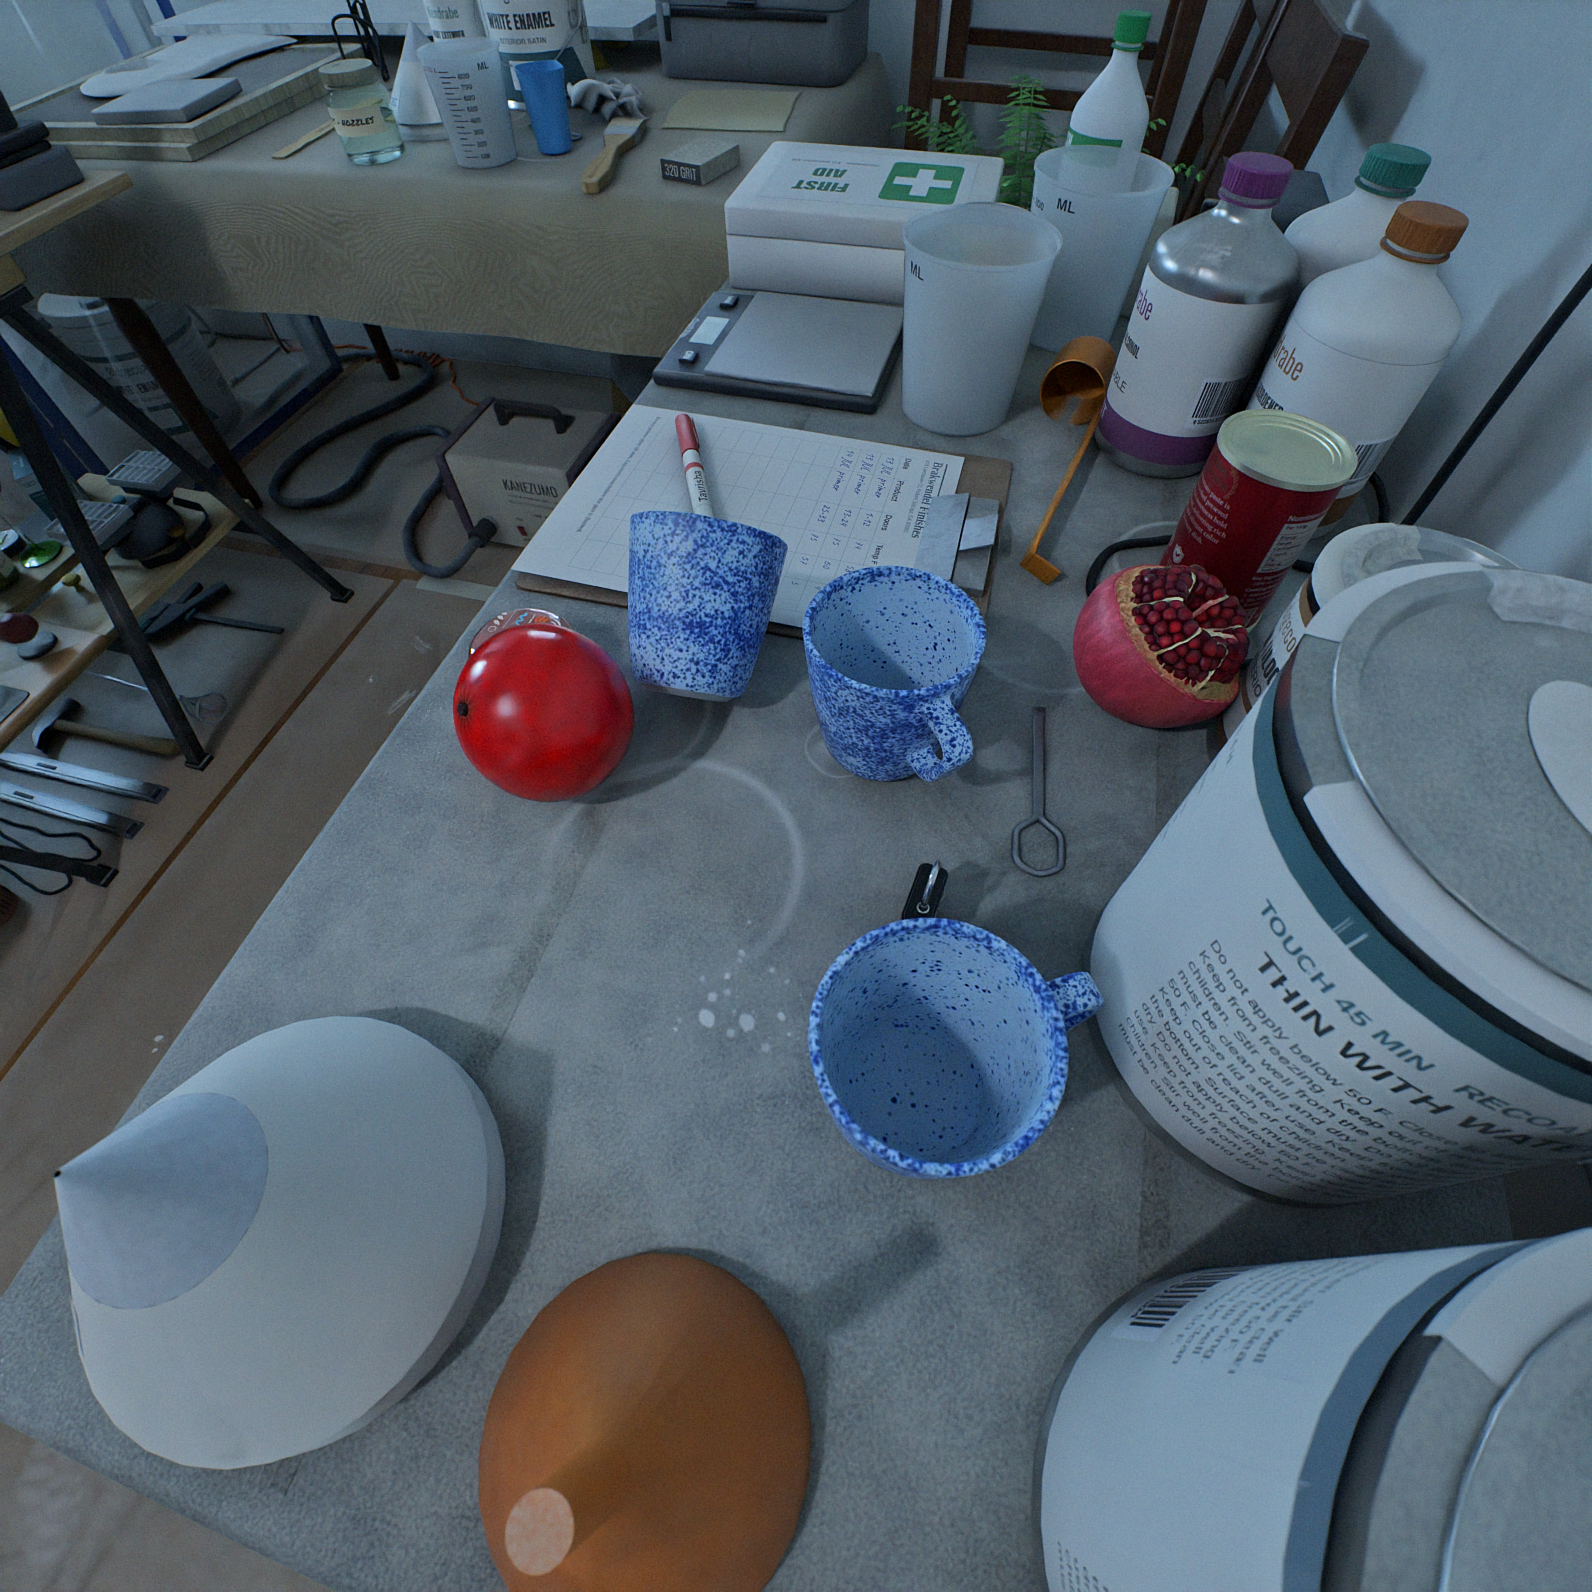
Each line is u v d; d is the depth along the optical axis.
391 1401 0.270
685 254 1.028
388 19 1.369
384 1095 0.288
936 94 1.170
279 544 1.488
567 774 0.370
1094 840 0.405
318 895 0.392
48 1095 1.101
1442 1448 0.117
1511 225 0.531
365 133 1.066
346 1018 0.332
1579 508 0.419
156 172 1.140
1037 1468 0.260
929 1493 0.260
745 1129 0.328
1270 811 0.211
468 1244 0.283
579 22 1.163
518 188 1.037
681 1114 0.332
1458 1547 0.108
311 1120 0.260
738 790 0.426
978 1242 0.303
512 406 1.599
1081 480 0.581
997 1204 0.311
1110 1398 0.227
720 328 0.691
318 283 1.211
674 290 1.067
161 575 1.326
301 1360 0.242
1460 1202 0.307
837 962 0.272
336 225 1.125
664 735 0.448
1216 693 0.396
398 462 1.982
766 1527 0.240
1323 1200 0.291
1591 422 0.421
